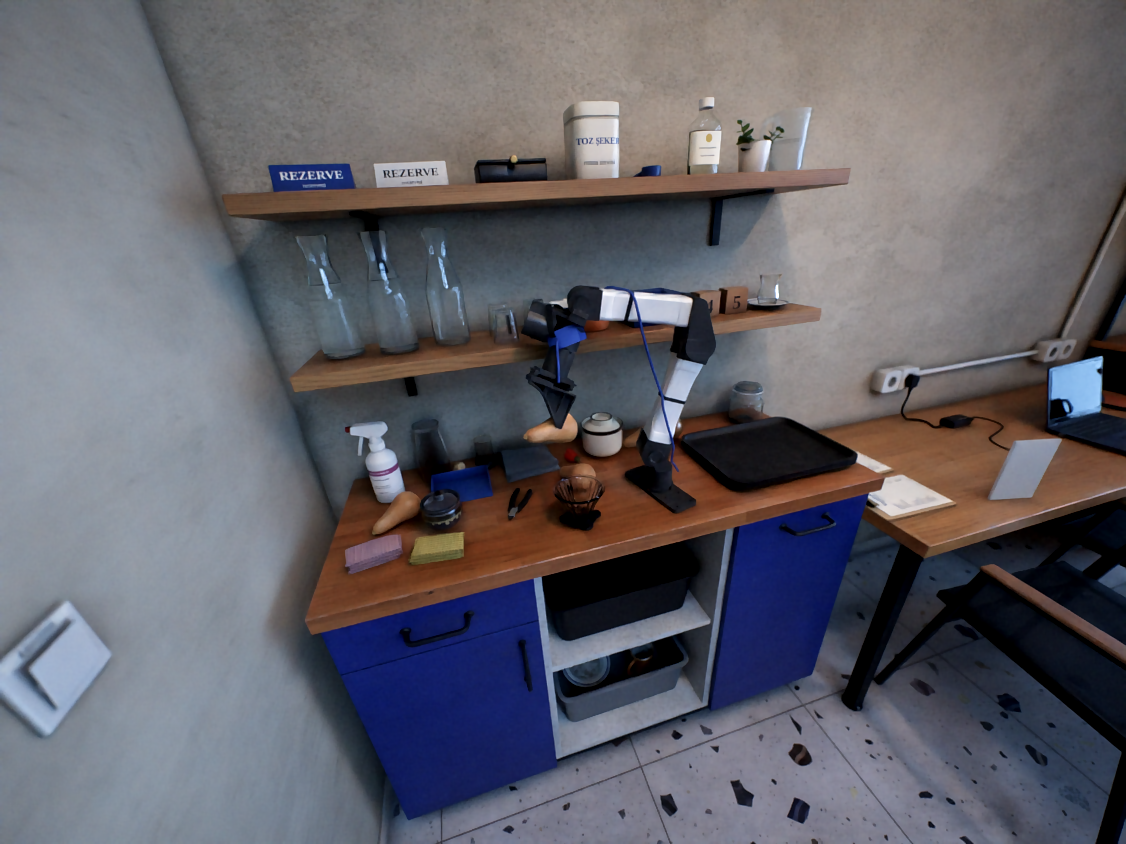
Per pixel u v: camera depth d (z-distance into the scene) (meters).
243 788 0.621
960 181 1.303
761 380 1.412
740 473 1.035
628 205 1.064
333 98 0.829
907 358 1.556
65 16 0.546
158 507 0.555
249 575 0.731
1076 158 1.388
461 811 1.193
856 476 1.021
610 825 1.145
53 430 0.434
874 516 1.132
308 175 0.725
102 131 0.574
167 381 0.614
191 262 0.725
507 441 1.246
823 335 1.405
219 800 0.570
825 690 1.432
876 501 1.160
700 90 1.001
